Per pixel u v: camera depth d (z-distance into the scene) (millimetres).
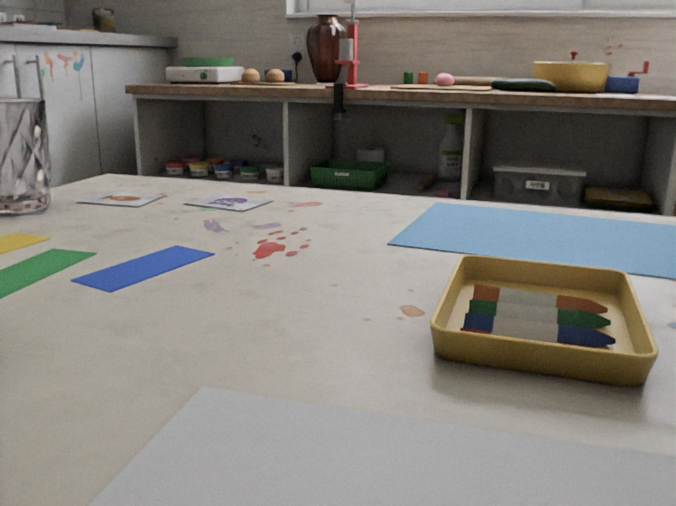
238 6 2489
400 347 386
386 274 521
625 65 2111
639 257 571
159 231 645
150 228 656
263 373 352
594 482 258
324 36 2232
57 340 389
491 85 1863
